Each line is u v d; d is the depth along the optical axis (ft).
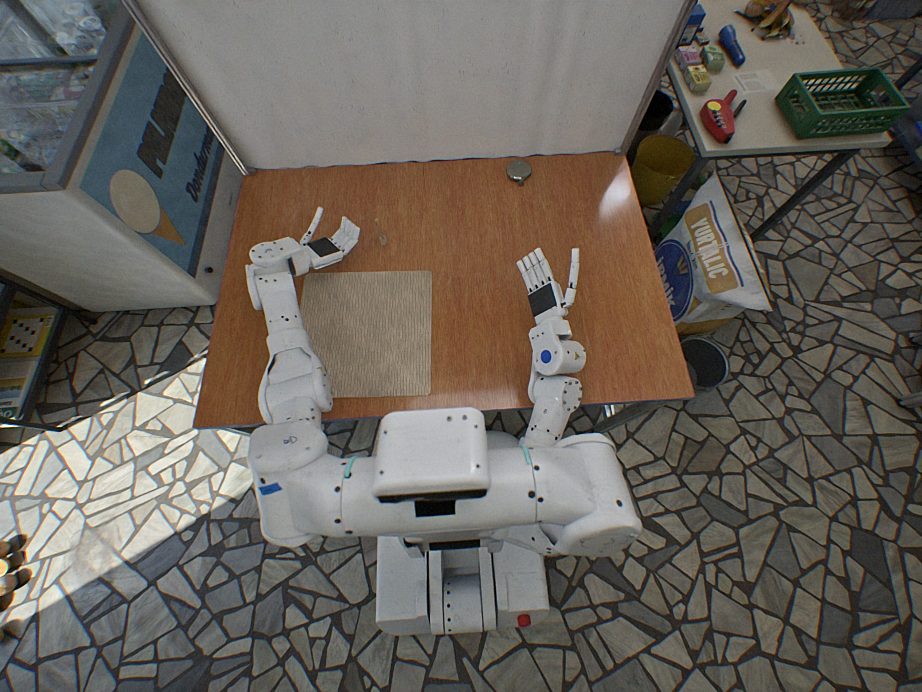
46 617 4.771
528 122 3.932
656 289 3.677
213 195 6.284
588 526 1.654
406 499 1.498
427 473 1.305
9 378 5.300
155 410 5.738
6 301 5.037
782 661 4.552
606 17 3.103
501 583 3.763
